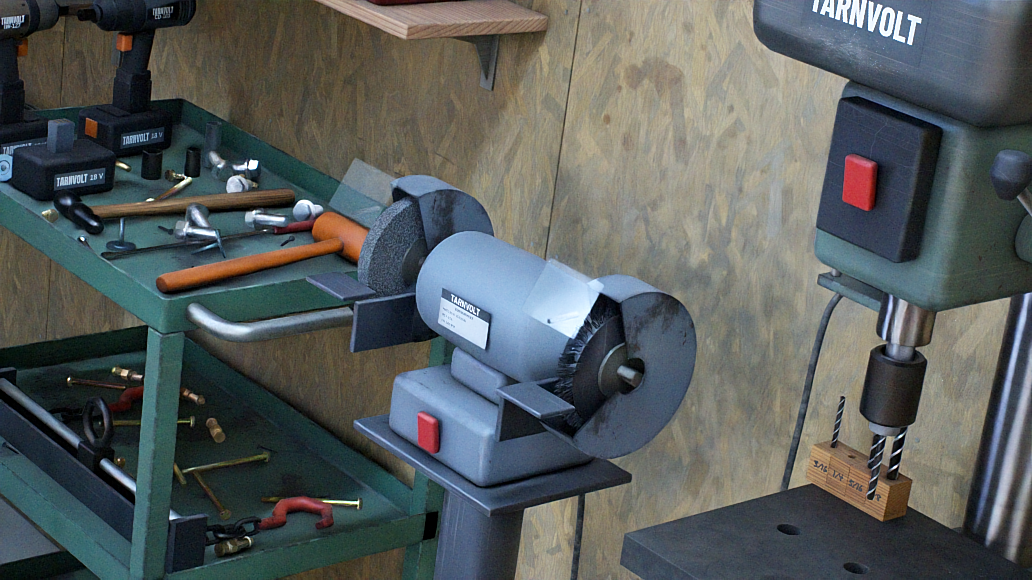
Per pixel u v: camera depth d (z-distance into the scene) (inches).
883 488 77.93
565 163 105.94
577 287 88.71
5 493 113.38
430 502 114.15
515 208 109.24
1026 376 76.24
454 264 91.39
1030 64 62.10
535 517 111.08
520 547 112.32
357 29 117.48
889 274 68.55
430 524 114.72
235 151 125.65
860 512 78.68
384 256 94.50
